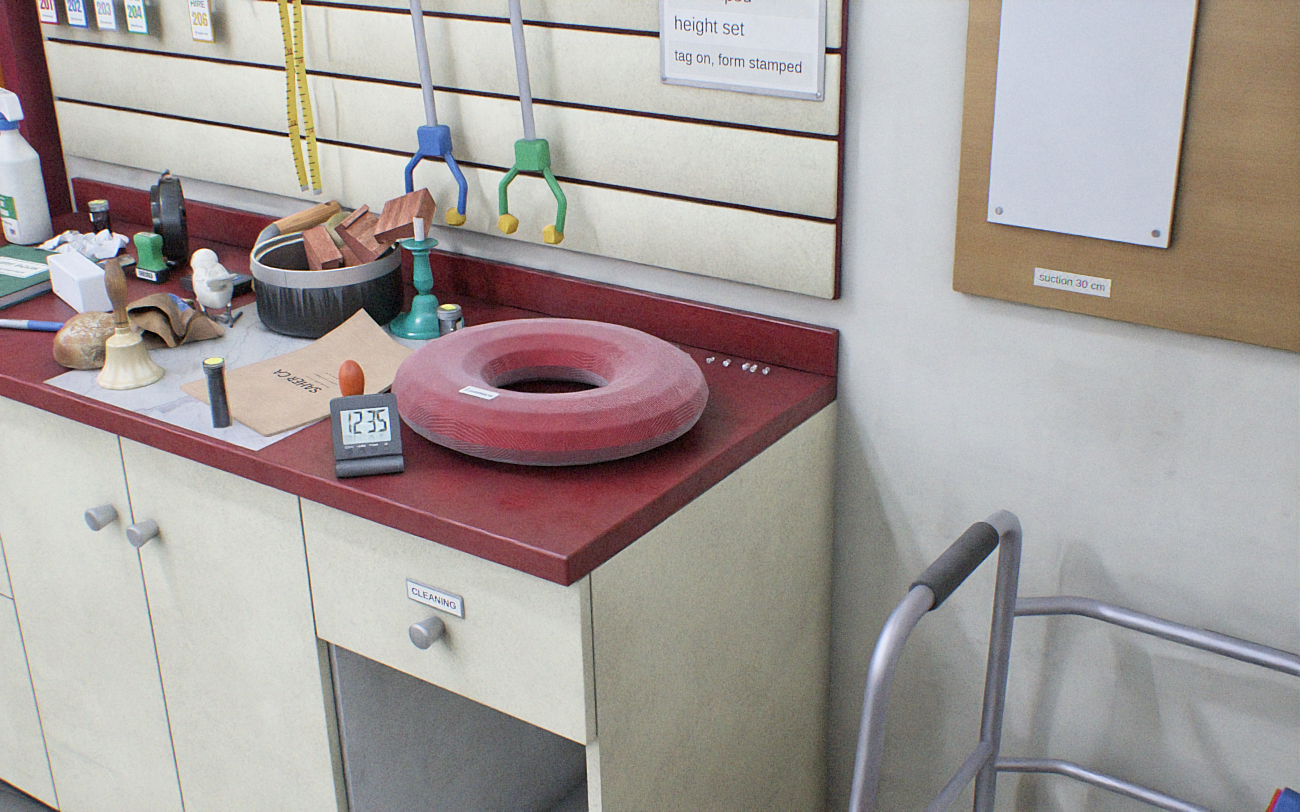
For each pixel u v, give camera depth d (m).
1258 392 1.608
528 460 1.647
